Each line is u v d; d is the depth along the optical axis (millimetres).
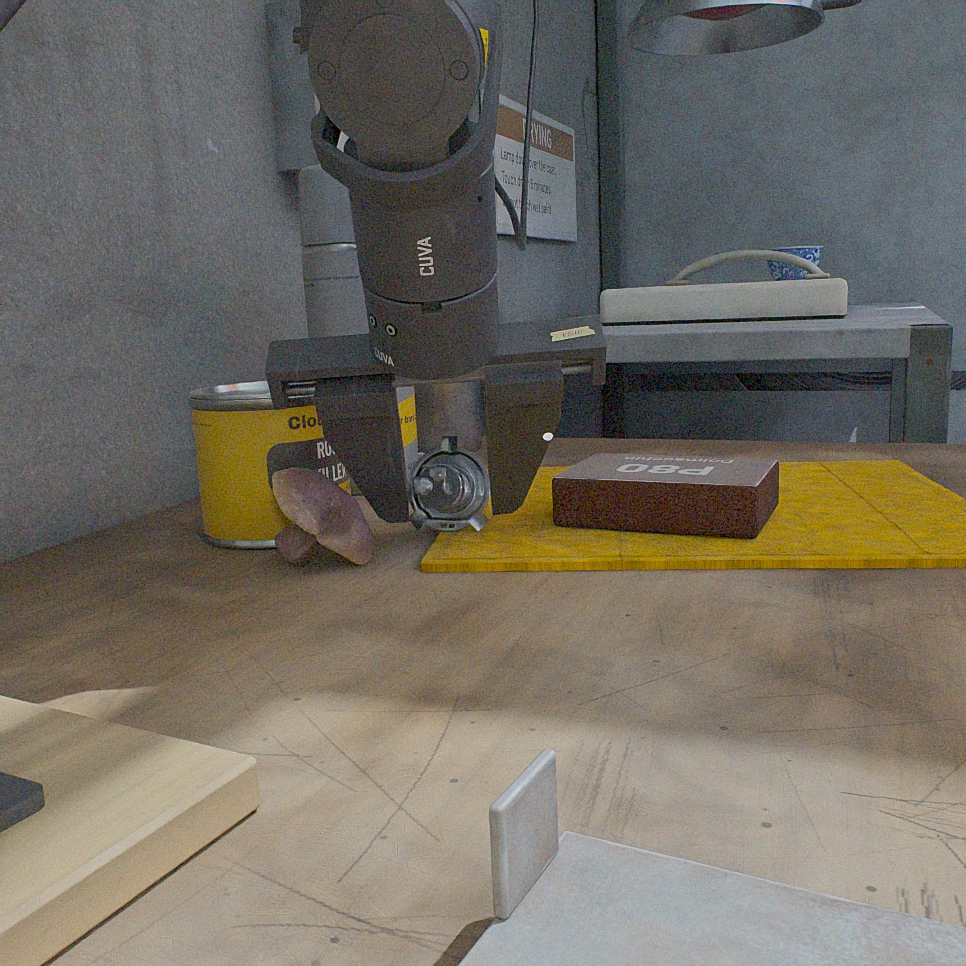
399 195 342
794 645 321
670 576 403
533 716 277
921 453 649
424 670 314
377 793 238
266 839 220
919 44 1330
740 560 408
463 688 298
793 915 167
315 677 312
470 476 477
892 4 1332
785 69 1399
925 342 739
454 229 361
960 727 258
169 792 214
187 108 598
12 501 485
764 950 158
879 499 502
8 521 483
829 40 1370
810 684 290
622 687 294
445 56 313
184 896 200
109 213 540
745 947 159
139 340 565
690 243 1499
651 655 318
